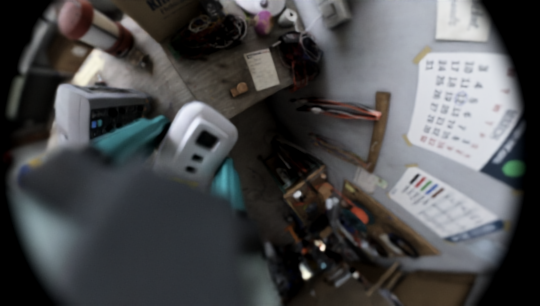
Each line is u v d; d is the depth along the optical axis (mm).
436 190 150
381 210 470
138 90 209
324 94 507
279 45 319
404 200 304
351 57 262
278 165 1587
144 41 151
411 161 237
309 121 802
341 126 534
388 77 197
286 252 4126
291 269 3988
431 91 103
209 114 83
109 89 108
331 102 437
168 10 105
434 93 97
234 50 282
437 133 123
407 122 208
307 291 2274
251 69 331
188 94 292
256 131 1445
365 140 427
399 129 246
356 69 278
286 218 2609
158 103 259
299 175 1038
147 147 56
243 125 1344
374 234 618
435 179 152
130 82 185
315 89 540
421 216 216
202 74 282
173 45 179
